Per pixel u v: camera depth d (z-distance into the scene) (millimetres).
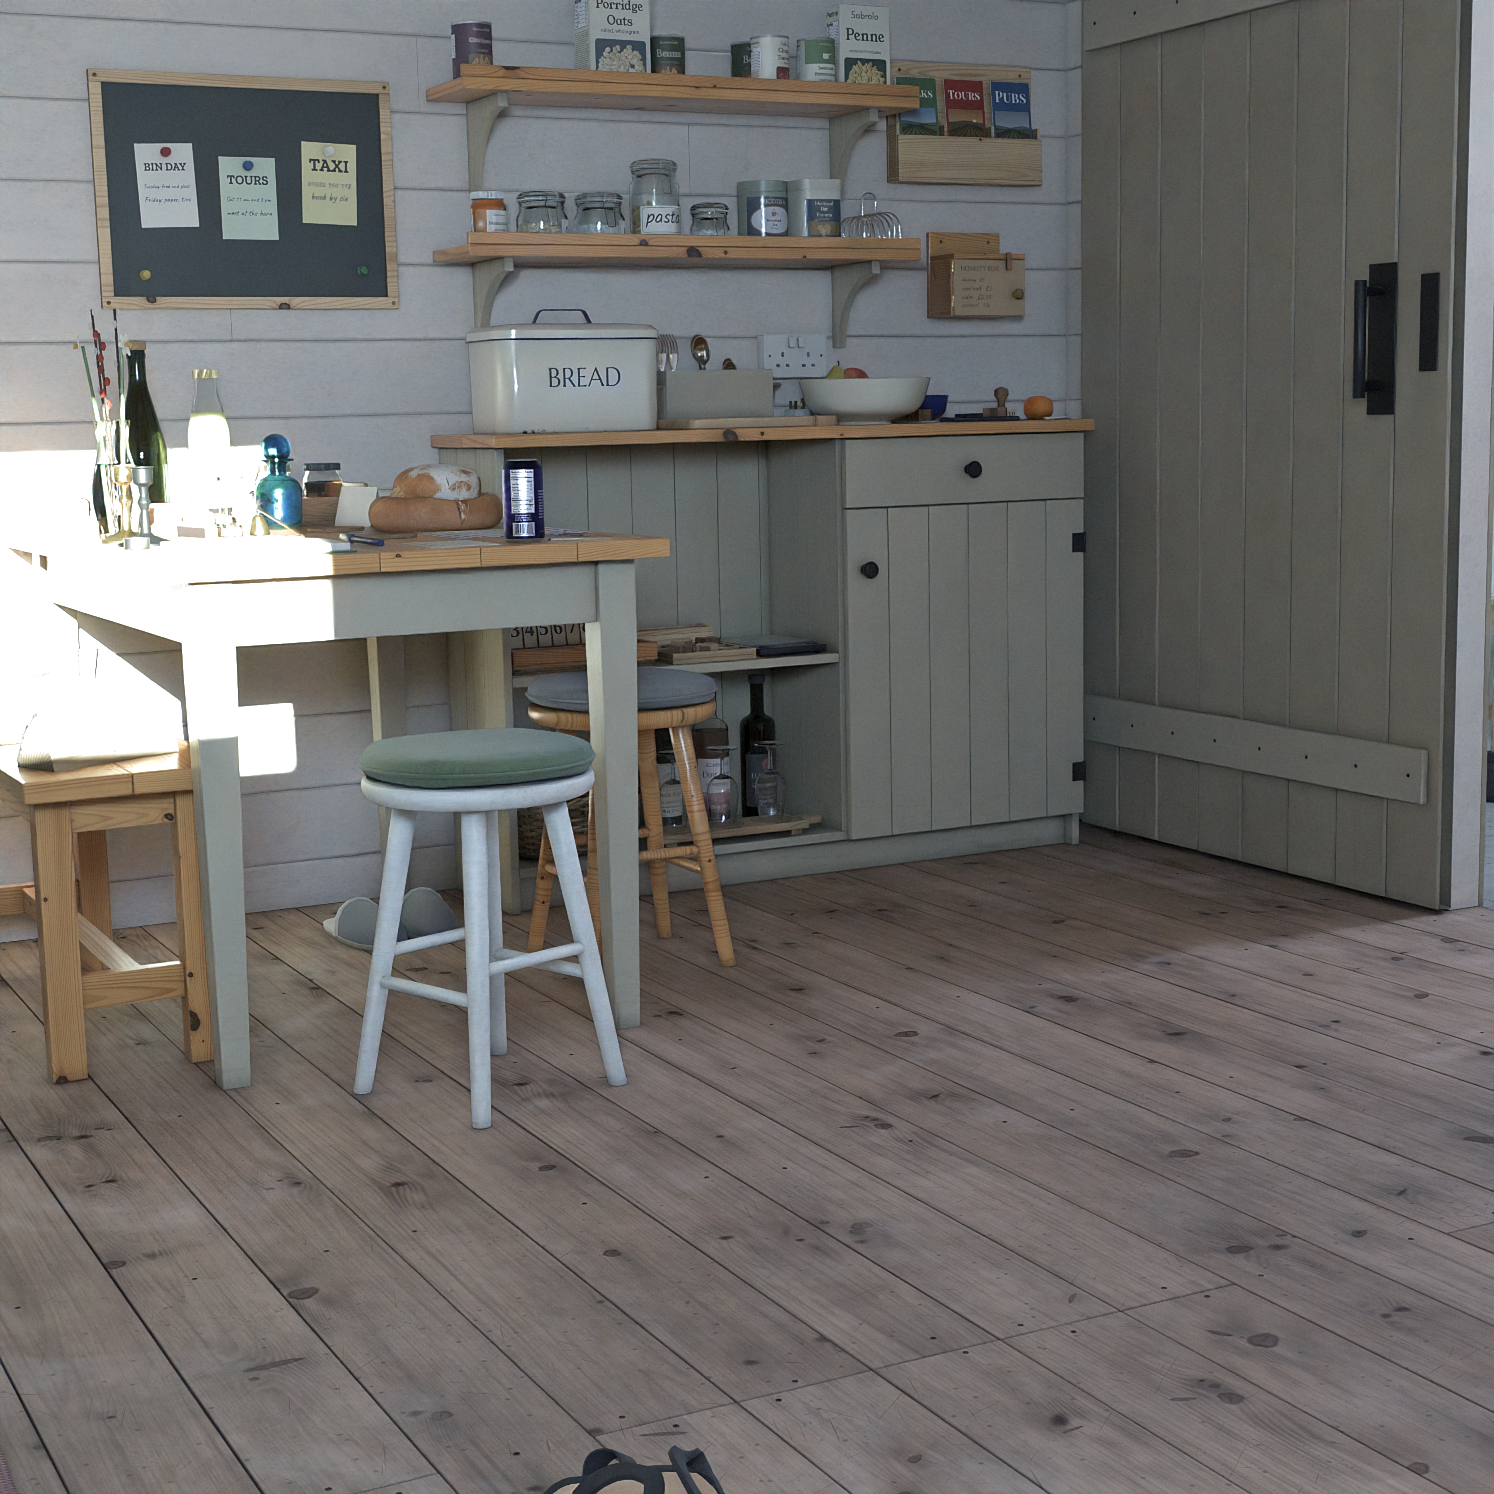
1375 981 3776
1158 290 4802
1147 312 4839
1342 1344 2337
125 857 4373
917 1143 3000
